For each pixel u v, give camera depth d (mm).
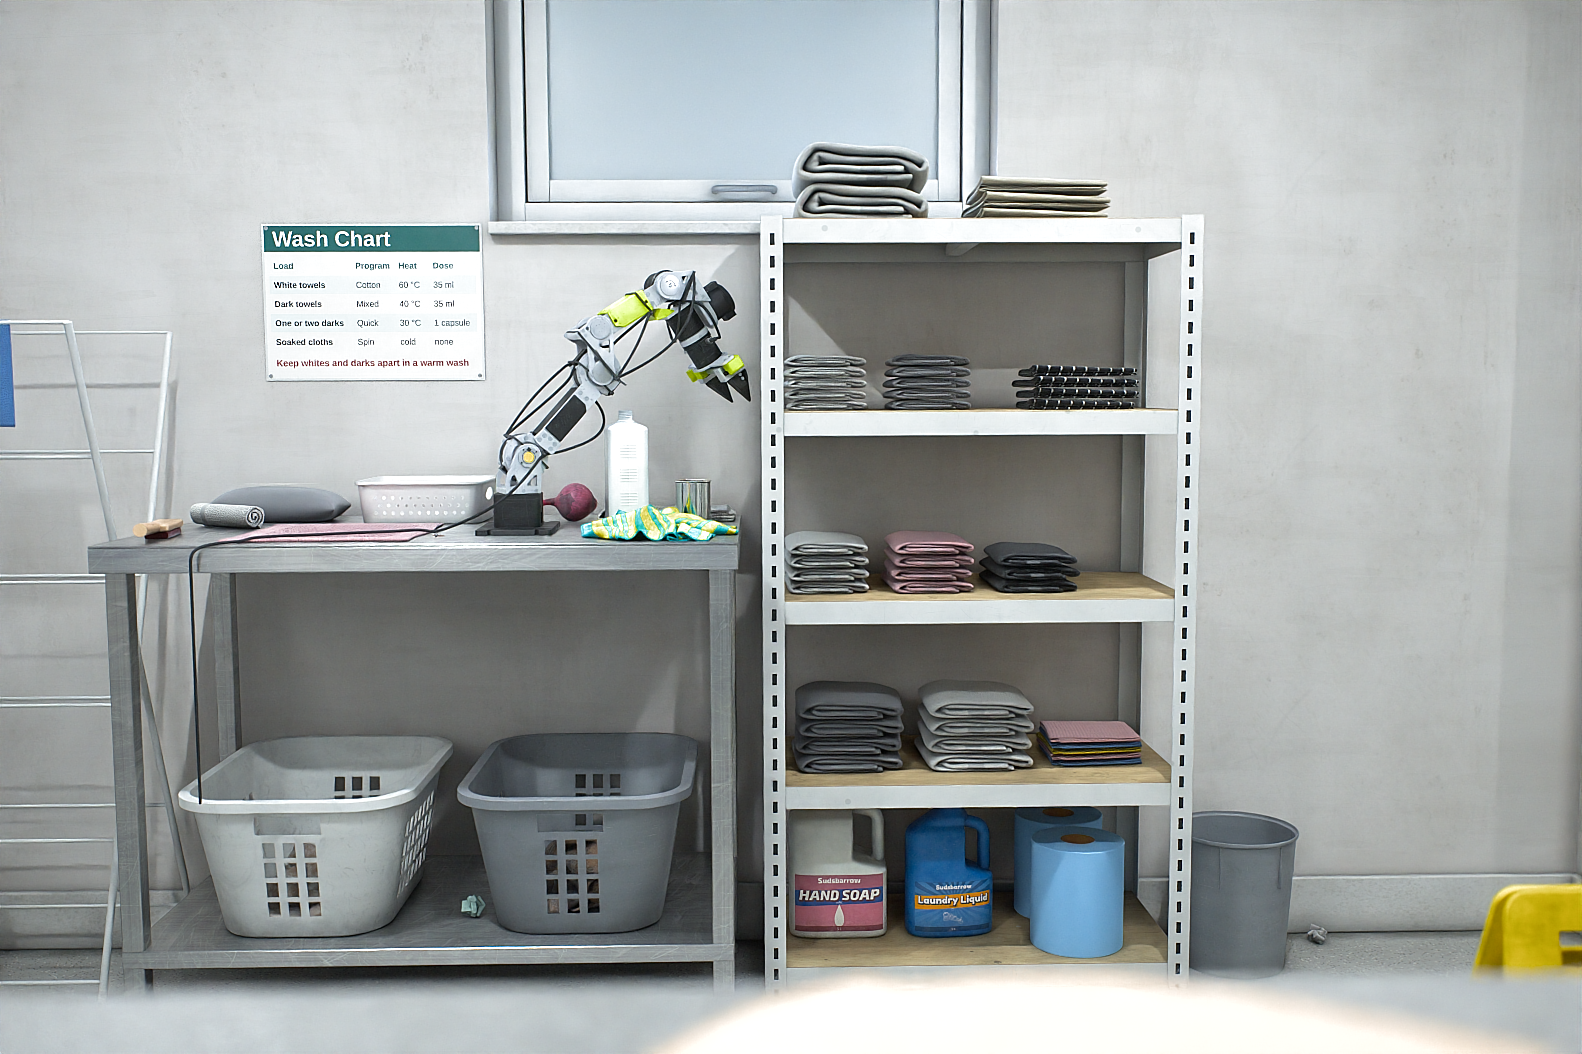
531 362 3016
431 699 3074
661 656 3077
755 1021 468
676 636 3074
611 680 3079
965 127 3093
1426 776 3141
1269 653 3108
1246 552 3088
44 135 2952
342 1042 496
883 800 2689
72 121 2951
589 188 3101
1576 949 1589
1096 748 2831
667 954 2549
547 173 3096
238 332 2996
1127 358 3023
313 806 2510
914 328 3029
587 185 3100
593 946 2545
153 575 3036
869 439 3047
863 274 3016
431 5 2948
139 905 2520
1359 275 3041
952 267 3019
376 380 3012
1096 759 2838
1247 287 3038
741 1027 464
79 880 3090
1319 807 3141
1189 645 2675
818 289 3017
